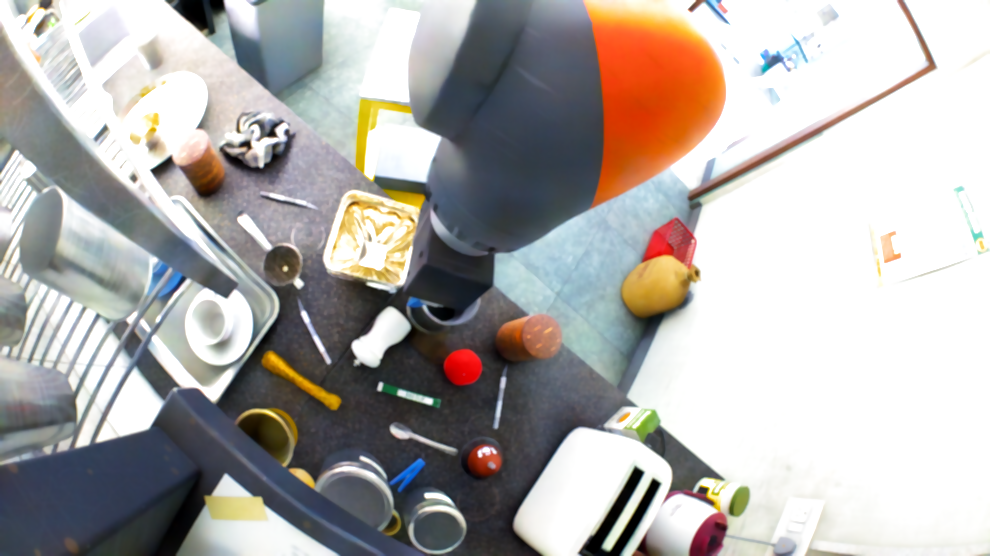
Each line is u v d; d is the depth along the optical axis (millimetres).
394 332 559
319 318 566
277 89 1372
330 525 118
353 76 1578
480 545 563
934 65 445
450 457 591
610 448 543
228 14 954
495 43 119
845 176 1045
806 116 1547
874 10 1596
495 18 113
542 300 1671
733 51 3745
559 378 704
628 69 121
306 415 519
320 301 573
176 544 82
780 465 704
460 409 619
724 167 2245
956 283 369
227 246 506
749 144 2082
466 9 112
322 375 546
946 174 459
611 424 700
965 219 358
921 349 440
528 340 569
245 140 538
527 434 653
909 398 419
